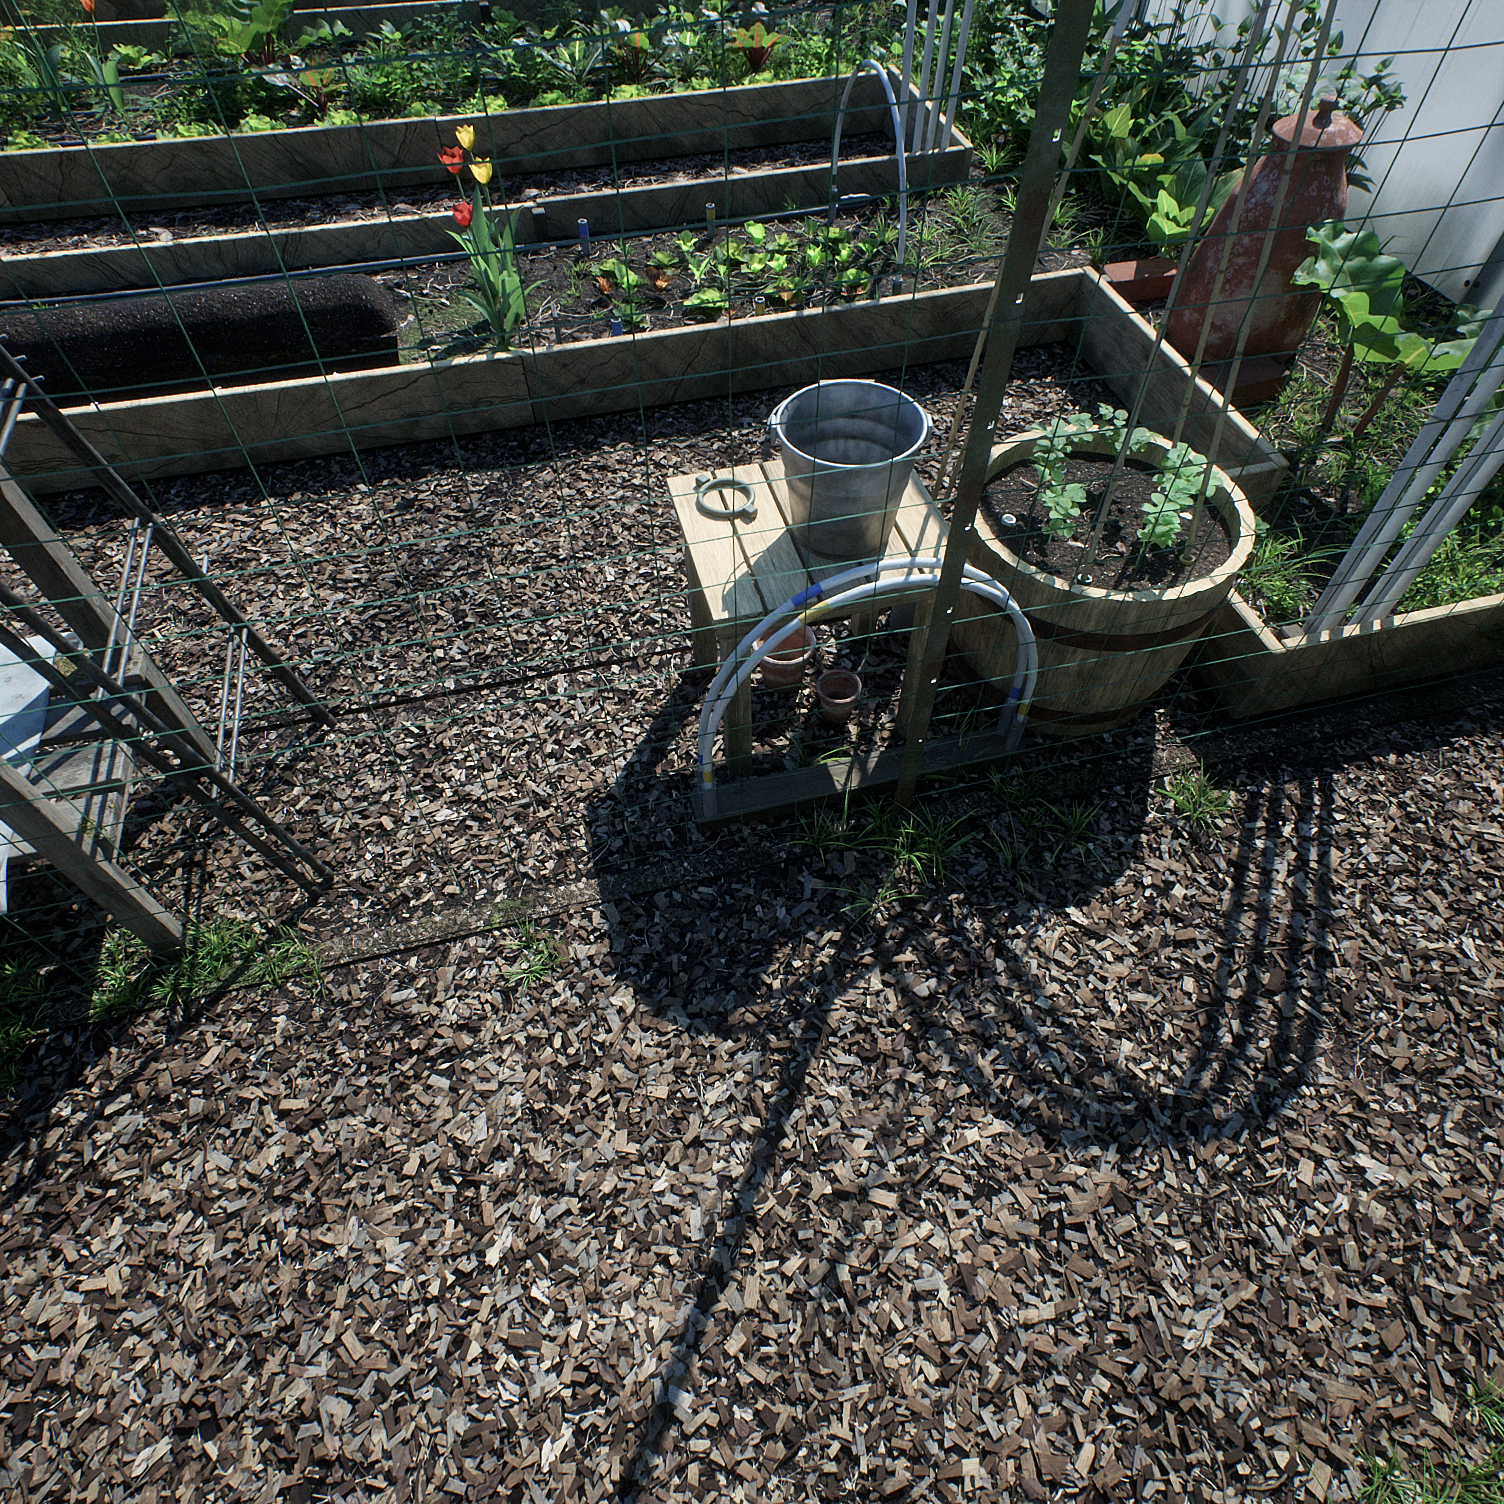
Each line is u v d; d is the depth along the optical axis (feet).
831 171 2.867
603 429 8.444
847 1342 4.162
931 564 4.711
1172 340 8.519
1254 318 7.909
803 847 5.711
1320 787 5.963
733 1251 4.399
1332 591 5.705
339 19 13.441
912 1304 4.238
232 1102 4.838
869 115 12.159
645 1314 4.221
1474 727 6.239
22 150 10.714
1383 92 8.450
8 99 12.221
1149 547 5.555
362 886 5.570
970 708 6.399
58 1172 4.664
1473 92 8.367
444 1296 4.277
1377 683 6.356
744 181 10.023
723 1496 3.843
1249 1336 4.156
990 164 10.709
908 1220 4.439
